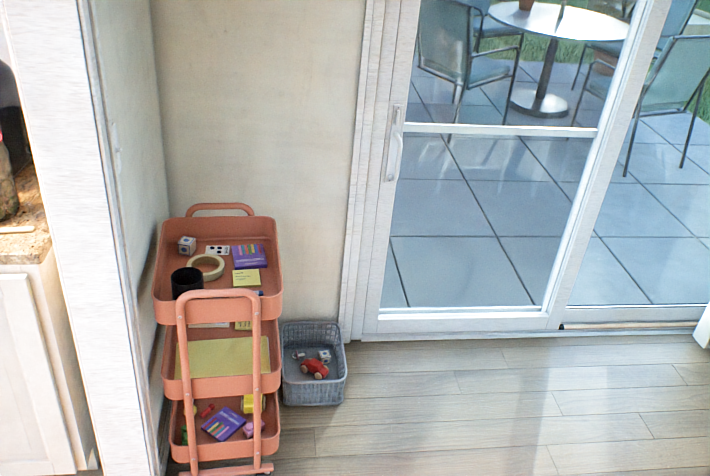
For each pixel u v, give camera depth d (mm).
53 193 1285
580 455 2225
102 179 1282
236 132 2028
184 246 1851
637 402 2469
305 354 2519
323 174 2156
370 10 1853
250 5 1816
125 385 1608
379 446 2178
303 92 1983
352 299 2473
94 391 1606
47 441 1766
